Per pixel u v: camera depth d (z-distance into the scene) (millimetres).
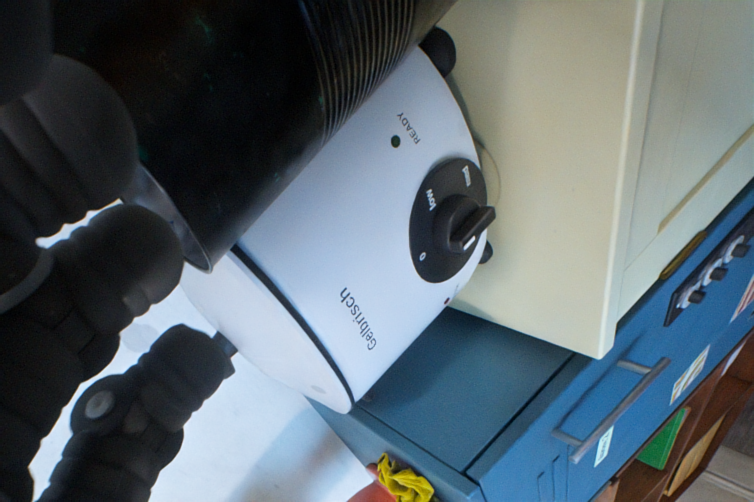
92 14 121
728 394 1116
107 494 68
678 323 455
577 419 436
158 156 137
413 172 249
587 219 262
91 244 59
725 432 1301
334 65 155
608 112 210
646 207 285
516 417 394
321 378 303
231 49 134
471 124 268
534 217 289
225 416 607
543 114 232
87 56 123
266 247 238
